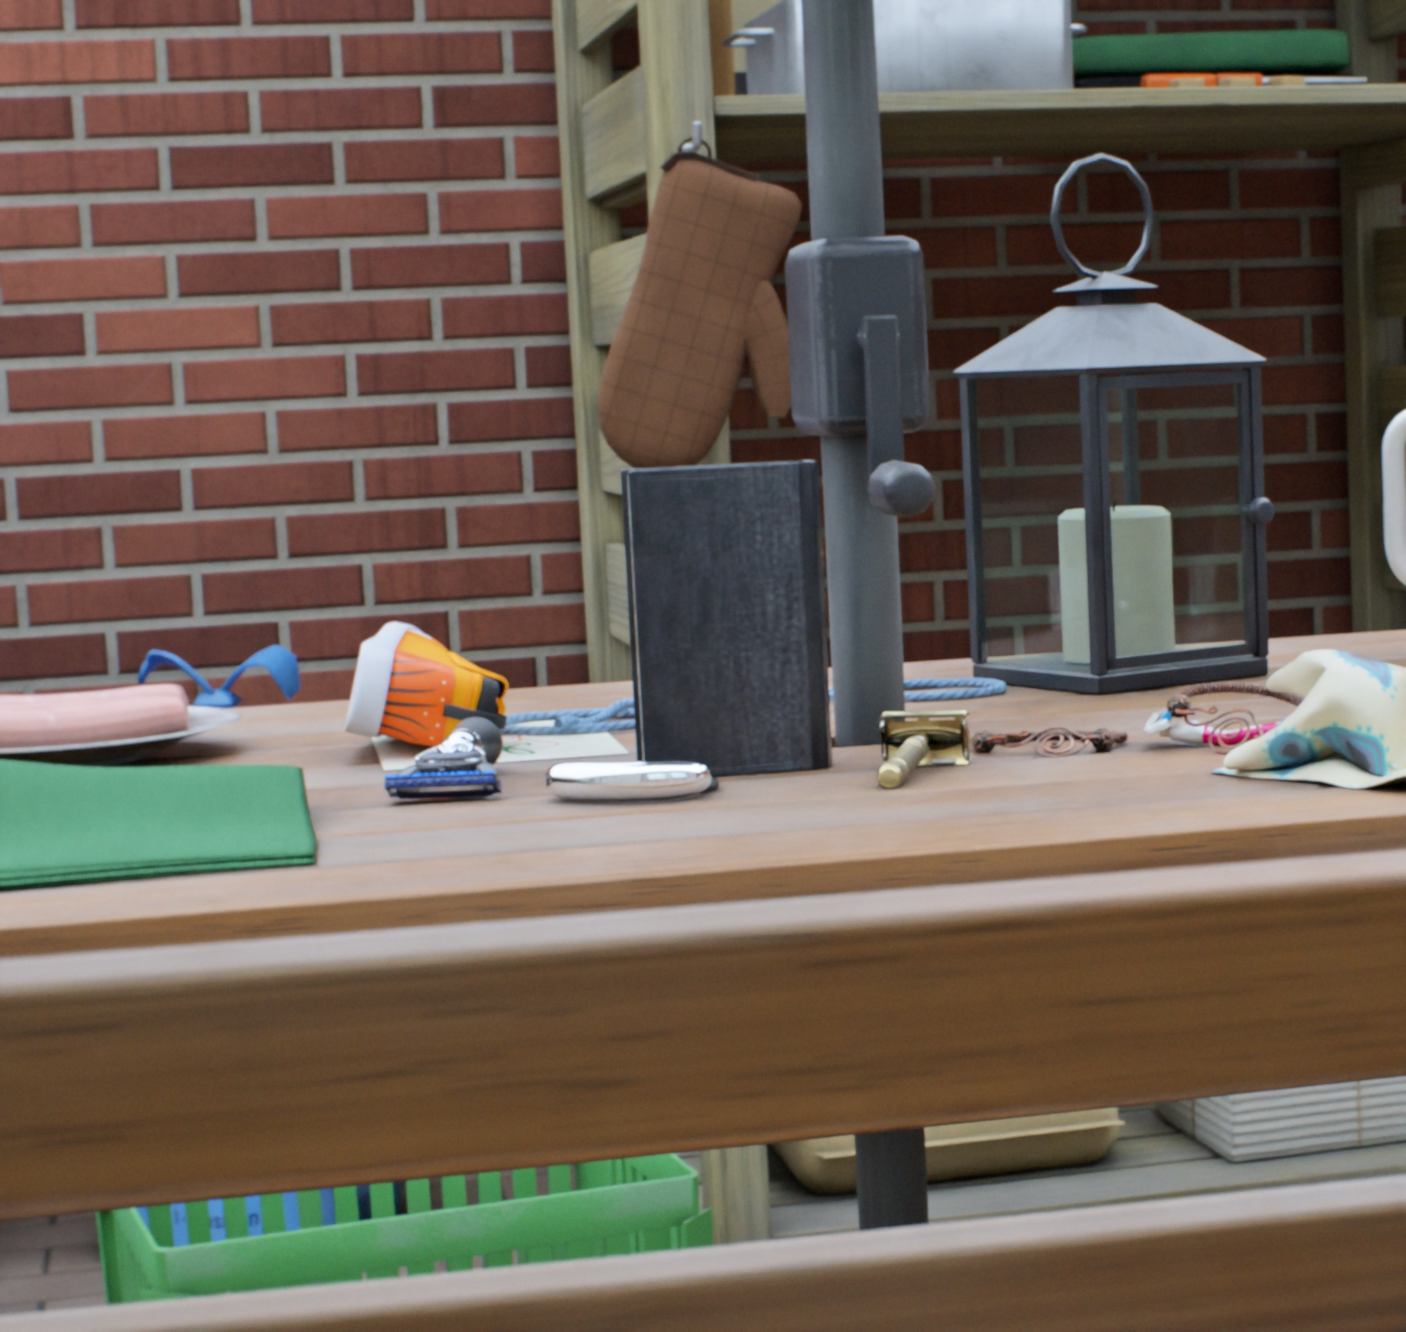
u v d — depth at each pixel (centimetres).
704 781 142.8
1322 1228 63.0
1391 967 59.2
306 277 361.1
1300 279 393.0
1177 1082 59.7
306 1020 54.2
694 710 149.9
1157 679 181.9
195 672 333.0
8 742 163.2
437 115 362.7
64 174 352.6
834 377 156.4
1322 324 394.5
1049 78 313.1
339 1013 54.3
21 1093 53.7
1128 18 383.0
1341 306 394.9
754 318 294.0
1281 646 204.8
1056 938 56.9
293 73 357.9
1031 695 181.2
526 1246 269.2
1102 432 178.1
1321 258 393.4
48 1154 54.7
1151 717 155.5
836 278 155.7
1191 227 388.4
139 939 117.8
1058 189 182.4
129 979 53.0
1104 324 181.0
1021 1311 62.4
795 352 161.0
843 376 156.4
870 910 56.0
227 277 358.8
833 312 155.9
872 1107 58.3
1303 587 398.2
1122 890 57.1
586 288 360.9
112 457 357.8
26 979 52.7
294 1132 55.6
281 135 358.4
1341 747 141.2
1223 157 388.4
